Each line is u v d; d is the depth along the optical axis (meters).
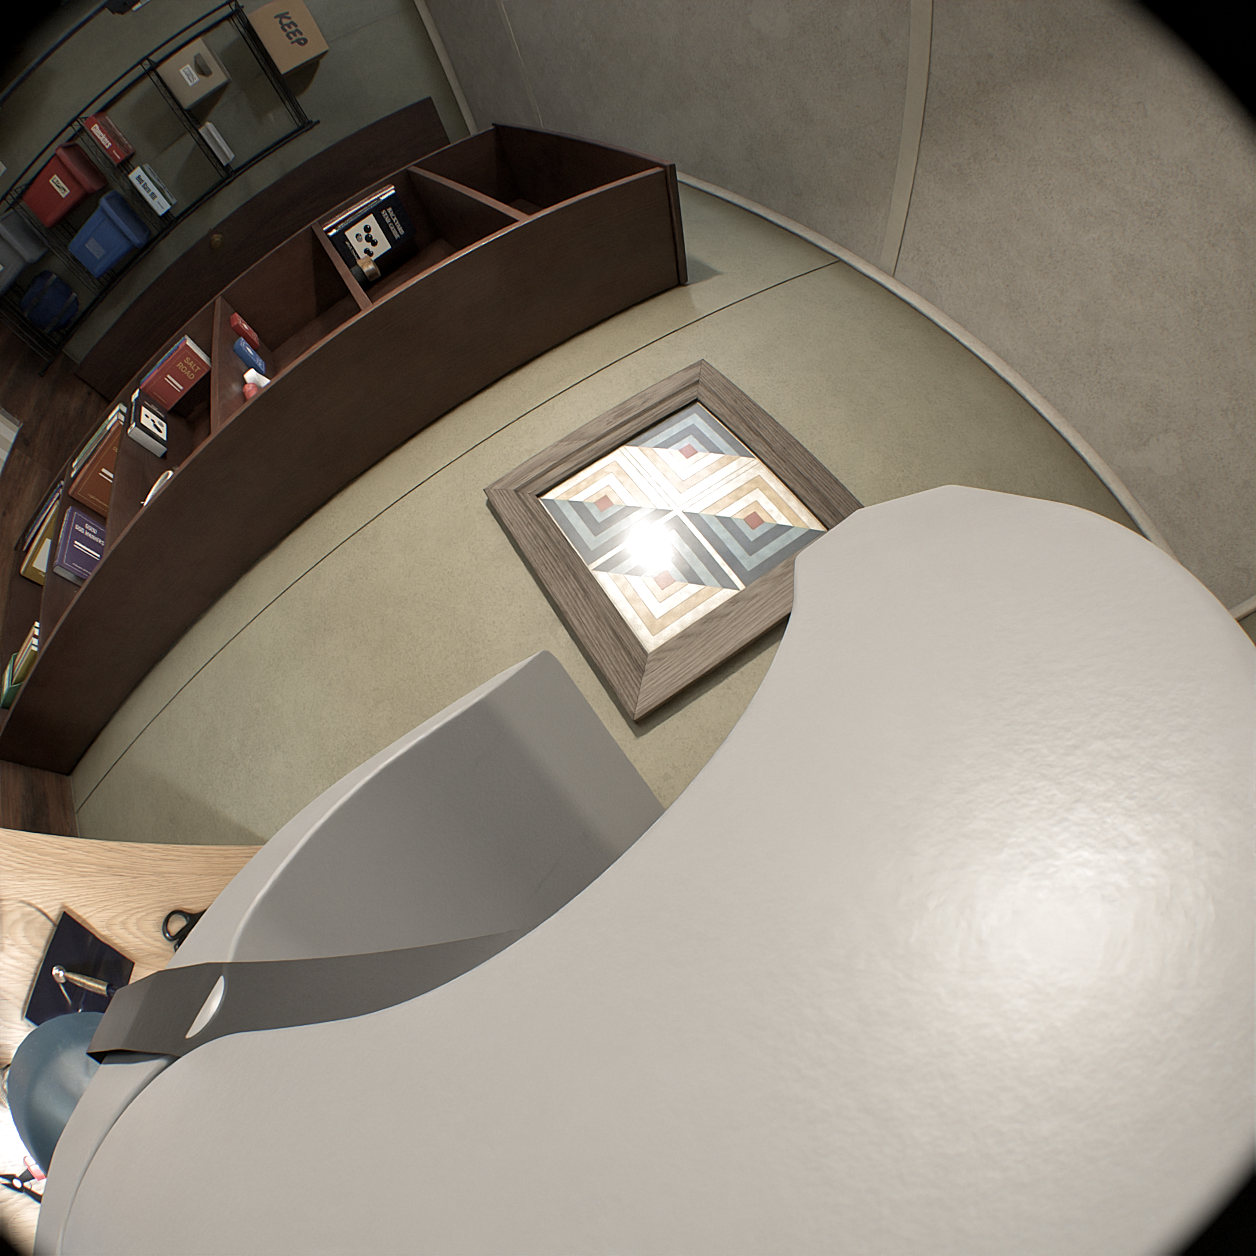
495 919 0.061
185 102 0.613
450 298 0.622
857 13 0.276
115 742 0.776
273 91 0.899
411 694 0.656
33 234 0.600
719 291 0.786
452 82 1.266
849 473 0.630
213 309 0.832
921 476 0.608
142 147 0.728
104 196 0.704
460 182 0.921
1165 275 0.239
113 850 0.356
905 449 0.624
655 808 0.105
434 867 0.057
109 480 0.857
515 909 0.064
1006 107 0.258
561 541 0.658
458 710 0.067
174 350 0.818
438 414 0.794
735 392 0.674
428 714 0.643
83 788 0.771
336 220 0.814
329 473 0.757
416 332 0.641
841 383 0.677
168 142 0.796
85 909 0.280
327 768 0.649
